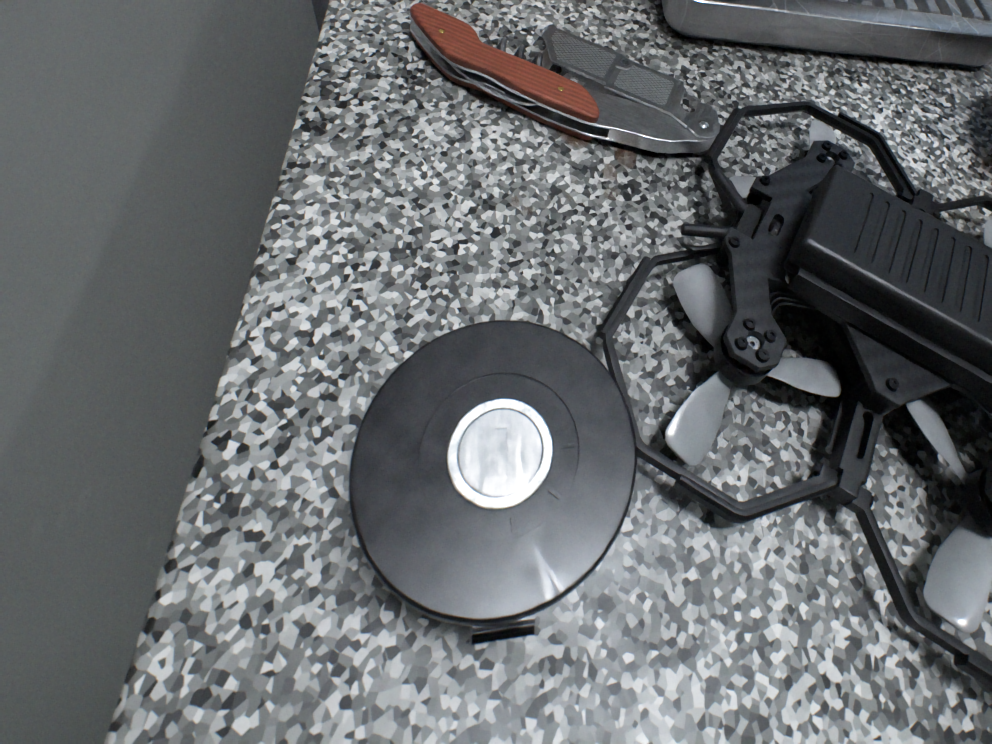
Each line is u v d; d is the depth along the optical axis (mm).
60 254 271
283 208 197
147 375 344
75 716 307
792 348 207
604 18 282
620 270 210
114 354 313
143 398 342
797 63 293
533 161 228
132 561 344
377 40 246
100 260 298
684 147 238
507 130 234
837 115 257
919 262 177
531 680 144
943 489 191
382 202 206
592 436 129
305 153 210
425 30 235
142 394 341
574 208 220
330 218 199
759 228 197
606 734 142
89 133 285
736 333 174
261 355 171
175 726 129
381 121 224
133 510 341
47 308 265
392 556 110
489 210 213
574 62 243
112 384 313
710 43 287
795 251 178
